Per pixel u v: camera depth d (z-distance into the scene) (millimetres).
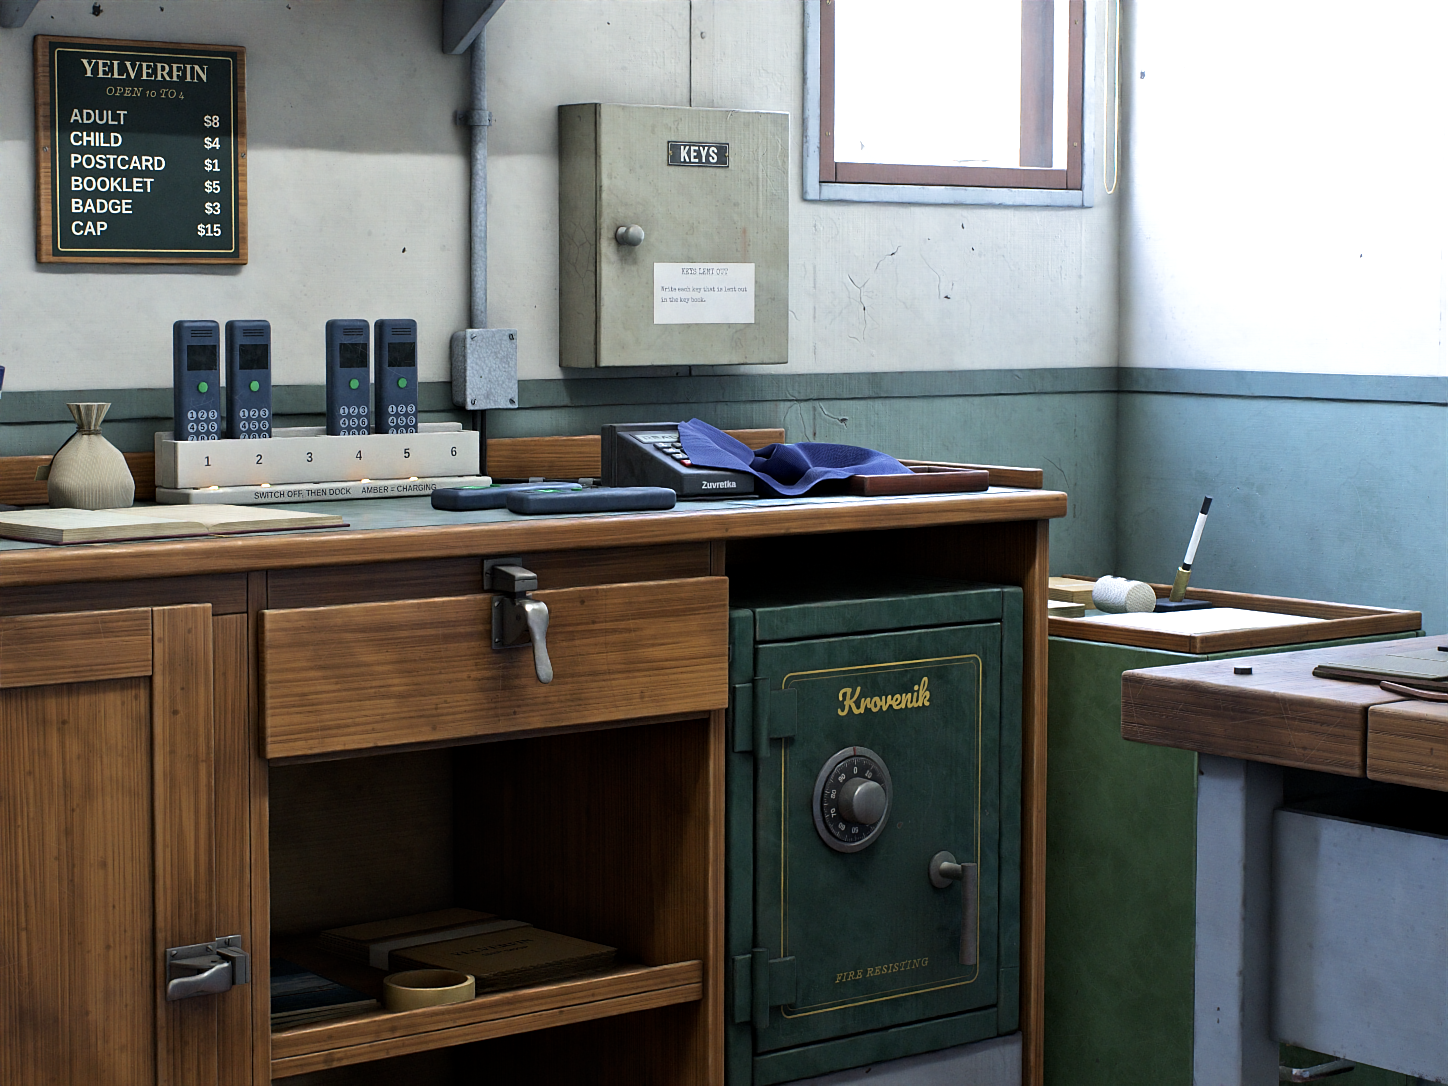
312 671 2718
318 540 2709
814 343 3720
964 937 3221
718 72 3598
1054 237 3970
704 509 3025
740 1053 3094
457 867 3406
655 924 3122
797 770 3118
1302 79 3790
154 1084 2651
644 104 3532
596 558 2931
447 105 3360
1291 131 3808
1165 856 3359
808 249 3704
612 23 3495
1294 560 3839
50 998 2582
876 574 3438
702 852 3054
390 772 3350
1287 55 3807
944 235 3846
